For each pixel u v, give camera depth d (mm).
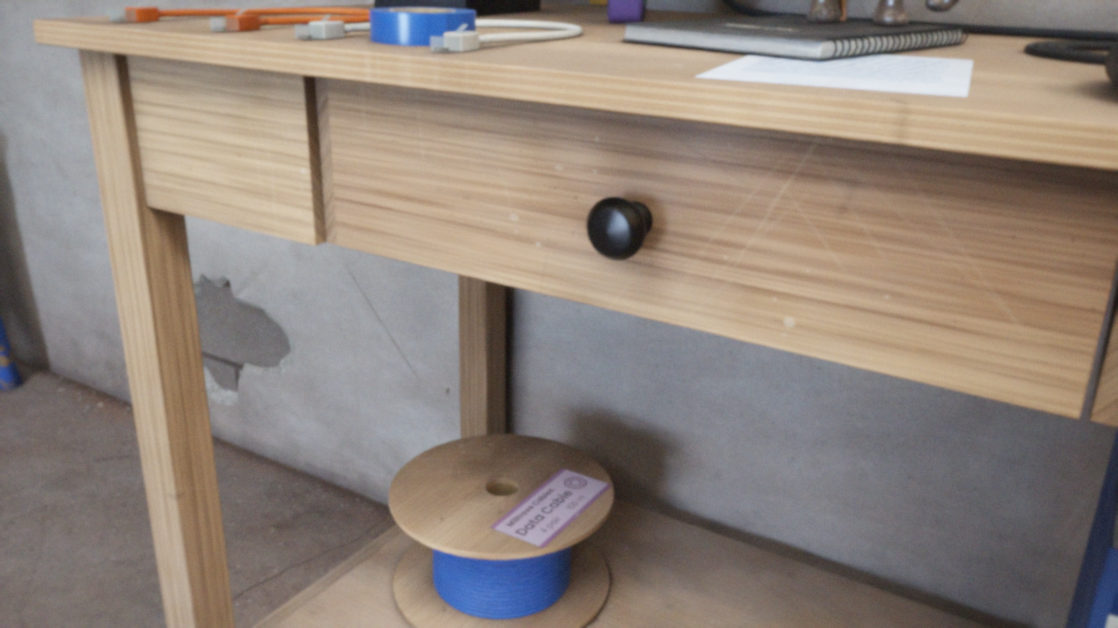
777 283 484
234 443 1686
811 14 685
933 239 437
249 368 1611
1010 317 429
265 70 595
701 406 1148
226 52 607
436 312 1334
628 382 1194
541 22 731
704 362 1127
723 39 587
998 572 1013
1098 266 404
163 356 793
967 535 1019
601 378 1214
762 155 468
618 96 469
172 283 786
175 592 885
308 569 1356
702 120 450
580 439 1263
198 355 824
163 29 652
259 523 1461
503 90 504
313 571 1352
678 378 1153
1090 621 611
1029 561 992
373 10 598
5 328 2004
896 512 1054
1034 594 999
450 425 1386
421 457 1068
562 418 1269
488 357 1224
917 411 1008
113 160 738
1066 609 986
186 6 1420
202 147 693
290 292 1487
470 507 975
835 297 470
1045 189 406
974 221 425
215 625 907
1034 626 1008
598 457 1256
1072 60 582
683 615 1006
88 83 726
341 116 609
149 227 756
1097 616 607
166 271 778
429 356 1366
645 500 1235
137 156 734
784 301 485
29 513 1471
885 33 607
